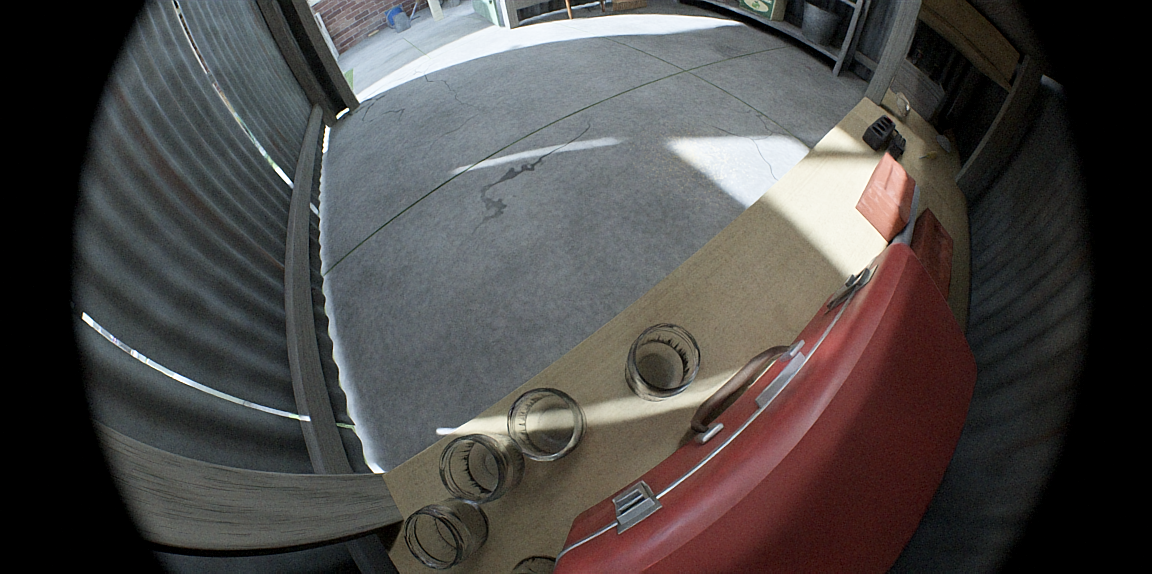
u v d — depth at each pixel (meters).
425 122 1.011
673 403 0.304
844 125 0.540
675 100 0.935
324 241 0.766
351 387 0.538
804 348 0.229
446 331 0.594
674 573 0.104
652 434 0.290
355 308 0.637
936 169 0.474
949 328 0.135
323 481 0.177
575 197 0.737
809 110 0.924
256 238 0.420
